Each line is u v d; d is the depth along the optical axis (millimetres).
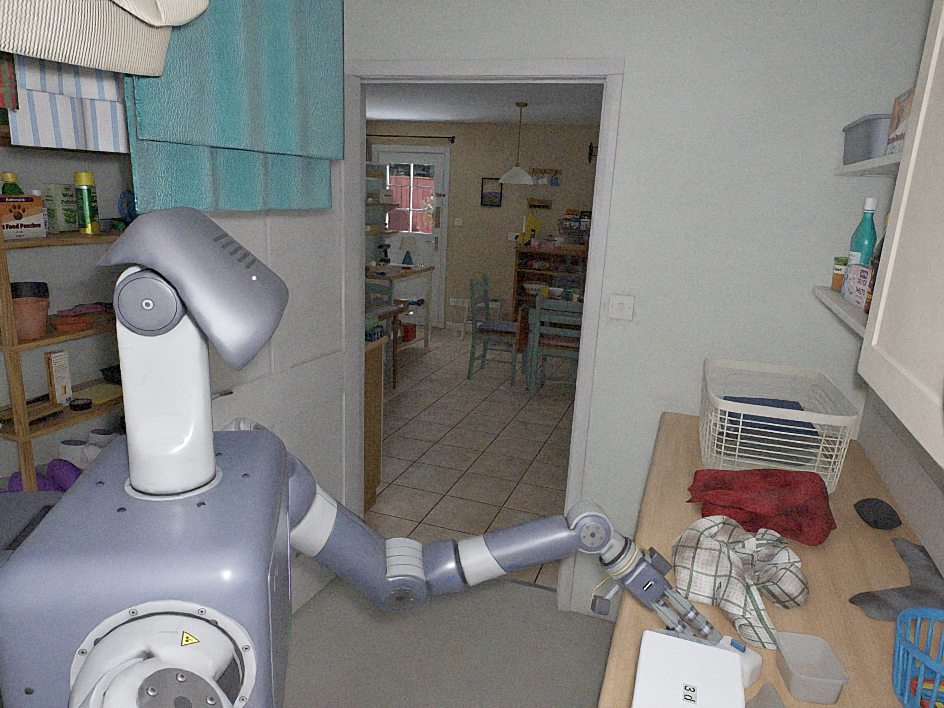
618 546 988
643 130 2138
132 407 545
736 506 1471
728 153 2070
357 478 2811
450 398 5193
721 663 701
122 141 1081
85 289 2594
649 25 2062
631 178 2183
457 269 7496
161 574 466
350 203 2467
